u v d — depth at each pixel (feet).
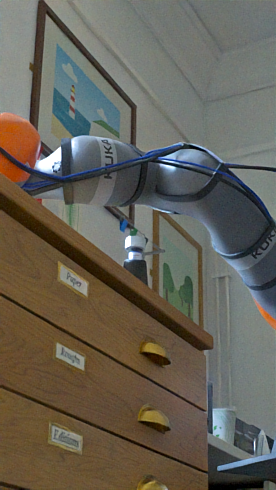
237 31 13.947
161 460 4.834
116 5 12.080
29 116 9.394
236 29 13.901
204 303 13.272
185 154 5.817
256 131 14.164
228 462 7.676
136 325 4.830
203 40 13.979
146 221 11.785
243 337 12.921
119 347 4.596
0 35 9.125
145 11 12.808
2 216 3.785
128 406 4.577
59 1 10.504
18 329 3.752
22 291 3.831
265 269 6.129
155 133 12.606
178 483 4.989
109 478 4.263
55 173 5.662
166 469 4.874
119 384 4.526
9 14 9.367
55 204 9.592
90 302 4.386
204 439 5.452
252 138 14.148
